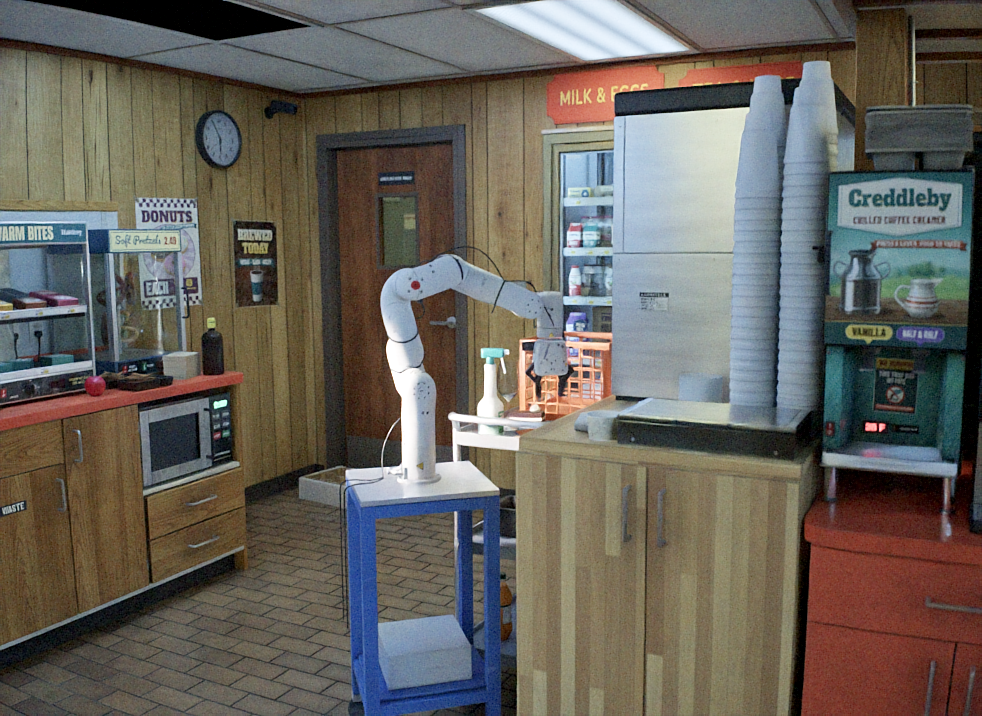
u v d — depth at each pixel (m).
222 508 3.986
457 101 4.974
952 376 1.926
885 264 1.920
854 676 1.932
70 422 3.274
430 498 2.479
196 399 3.882
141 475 3.578
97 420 3.380
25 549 3.122
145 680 3.093
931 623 1.847
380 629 2.744
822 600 1.947
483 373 5.100
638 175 2.638
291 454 5.534
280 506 5.162
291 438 5.526
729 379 2.587
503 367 2.898
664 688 2.138
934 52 2.806
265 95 5.170
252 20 3.590
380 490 2.532
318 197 5.461
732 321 2.284
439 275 2.481
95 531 3.393
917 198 1.875
